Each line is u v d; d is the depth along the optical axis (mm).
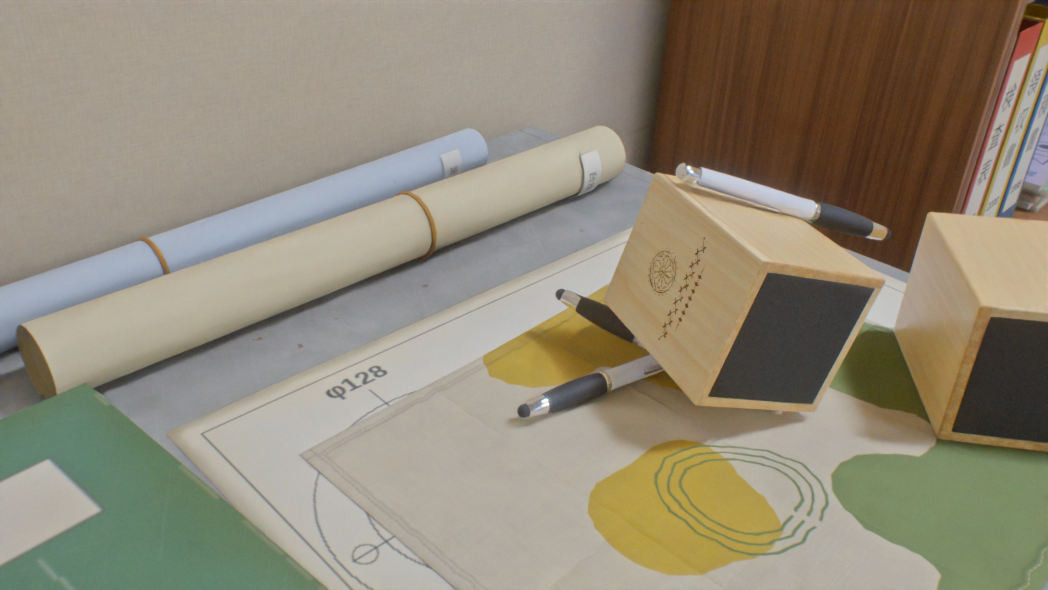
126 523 374
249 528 373
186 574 354
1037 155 1315
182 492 389
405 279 617
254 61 647
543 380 528
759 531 438
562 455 476
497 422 496
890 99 829
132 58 587
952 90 791
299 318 573
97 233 613
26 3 534
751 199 510
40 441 412
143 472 398
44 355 473
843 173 881
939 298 512
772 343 465
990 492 468
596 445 484
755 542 432
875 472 476
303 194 643
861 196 877
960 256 499
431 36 752
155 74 601
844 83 852
